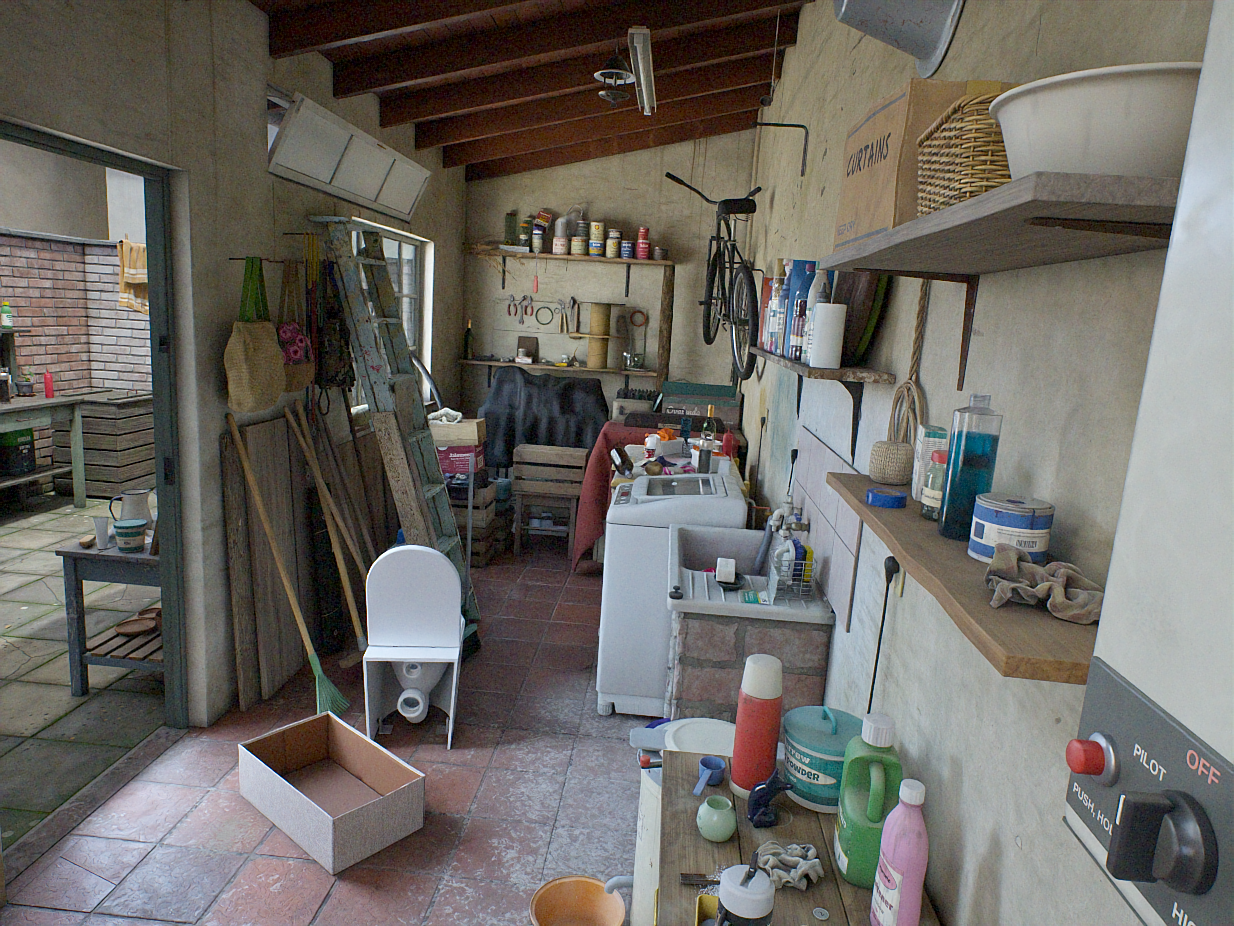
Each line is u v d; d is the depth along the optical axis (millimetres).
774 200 4648
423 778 2594
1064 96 666
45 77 2117
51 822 2530
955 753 1337
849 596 2098
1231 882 368
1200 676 405
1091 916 907
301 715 3277
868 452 2060
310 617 3769
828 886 1364
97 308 6683
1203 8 831
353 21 3174
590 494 5088
